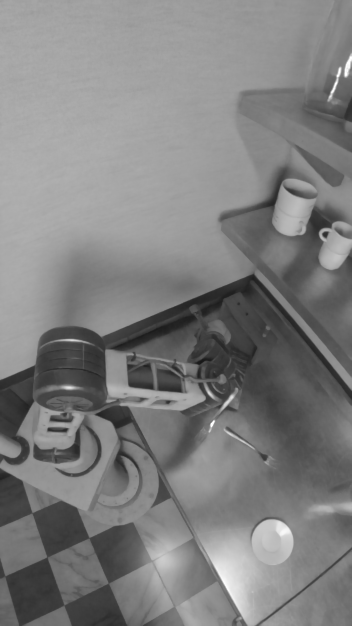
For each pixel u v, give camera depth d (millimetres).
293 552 665
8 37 308
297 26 458
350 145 371
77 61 368
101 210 602
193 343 1035
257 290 1099
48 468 795
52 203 533
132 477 1462
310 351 954
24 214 519
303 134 410
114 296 835
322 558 653
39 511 1447
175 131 537
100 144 490
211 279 1009
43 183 493
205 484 774
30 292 669
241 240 691
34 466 795
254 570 643
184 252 838
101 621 1160
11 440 757
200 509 735
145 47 393
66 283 708
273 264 643
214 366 507
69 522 1425
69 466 718
